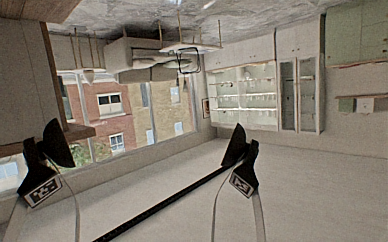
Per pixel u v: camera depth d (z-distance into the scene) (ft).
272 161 12.194
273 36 12.606
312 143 13.336
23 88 1.759
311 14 10.835
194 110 17.352
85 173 10.934
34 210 9.442
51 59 1.973
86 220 8.253
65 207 9.431
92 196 10.206
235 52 14.660
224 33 12.938
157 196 9.569
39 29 1.824
